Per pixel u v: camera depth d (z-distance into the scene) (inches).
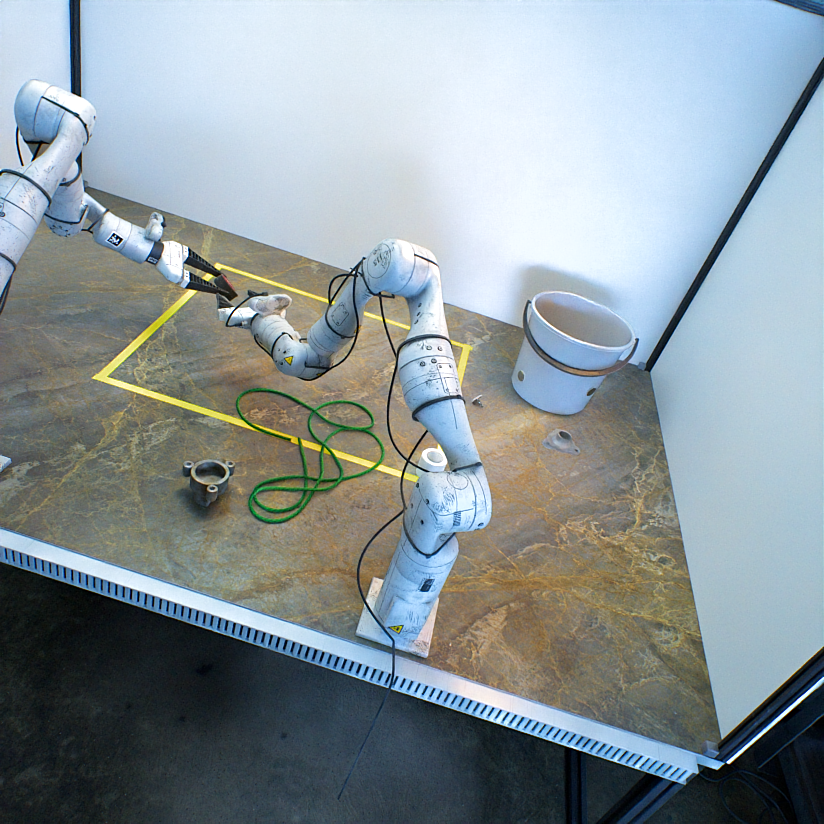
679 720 46.49
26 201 42.37
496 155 75.56
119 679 68.14
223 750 65.41
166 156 82.41
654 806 49.82
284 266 83.13
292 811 62.78
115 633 71.80
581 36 67.86
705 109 69.47
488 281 83.93
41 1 69.83
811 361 50.98
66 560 44.14
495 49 69.84
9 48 67.72
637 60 68.15
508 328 85.50
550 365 69.21
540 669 46.83
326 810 63.60
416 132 75.72
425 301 45.77
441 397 41.37
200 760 64.18
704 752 44.74
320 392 65.07
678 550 60.41
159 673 69.66
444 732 72.60
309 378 54.64
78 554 44.72
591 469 66.57
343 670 44.74
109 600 74.57
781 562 46.27
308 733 68.79
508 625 49.08
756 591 47.95
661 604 54.66
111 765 61.90
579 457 67.63
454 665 45.33
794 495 47.39
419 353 42.47
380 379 69.38
